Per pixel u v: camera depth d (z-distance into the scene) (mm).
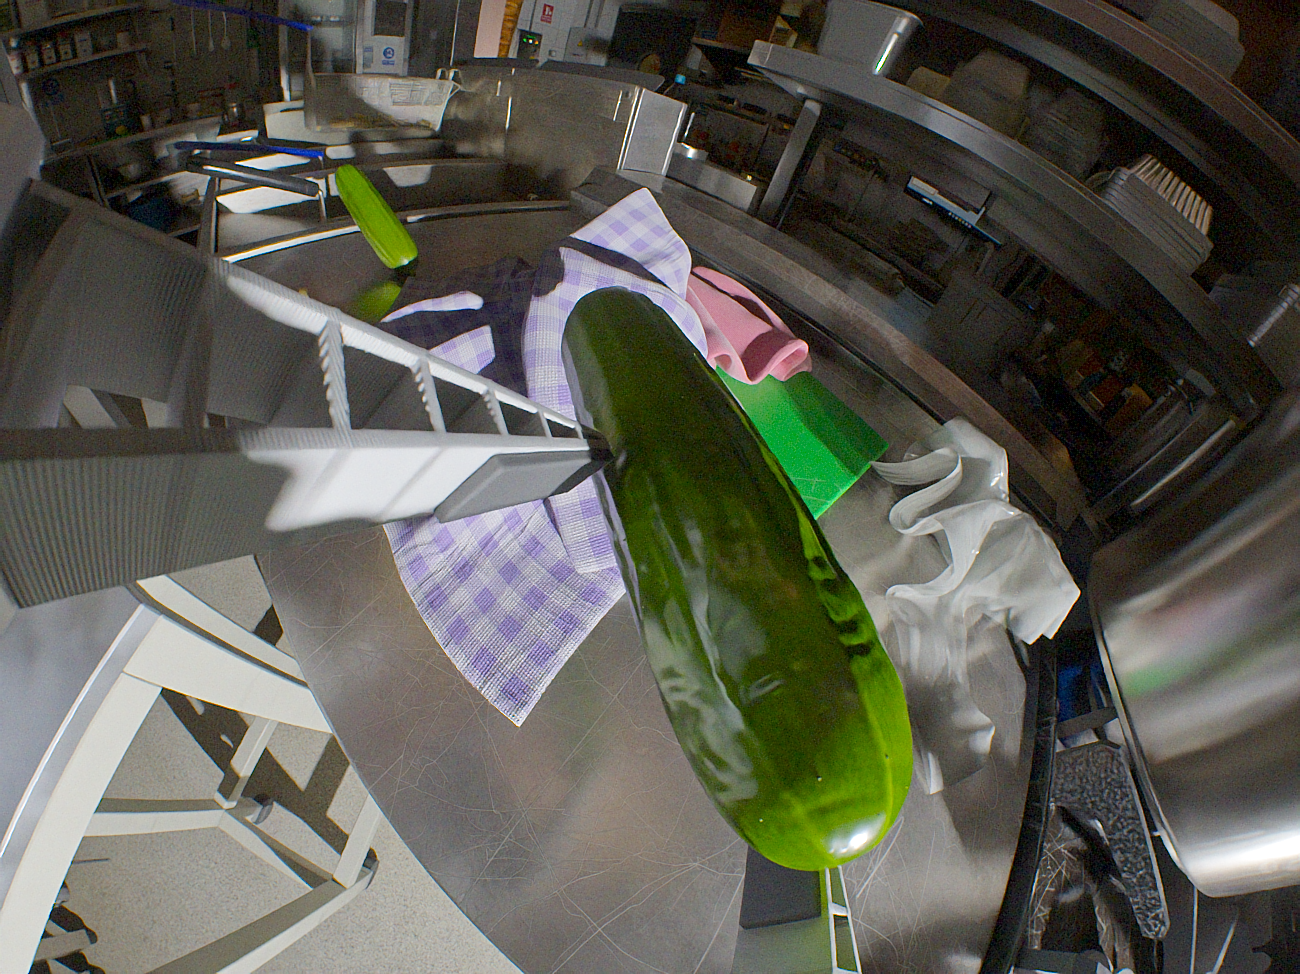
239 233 368
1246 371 166
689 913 102
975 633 229
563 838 113
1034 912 116
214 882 349
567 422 57
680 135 2480
